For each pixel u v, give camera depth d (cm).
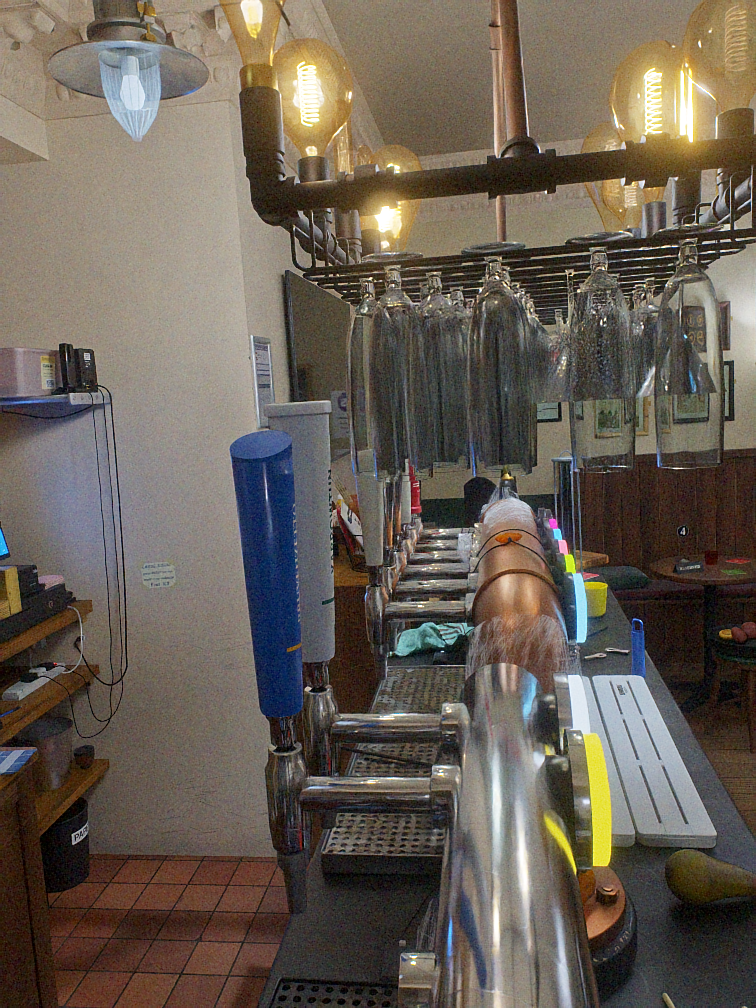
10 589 218.9
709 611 435.8
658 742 142.1
